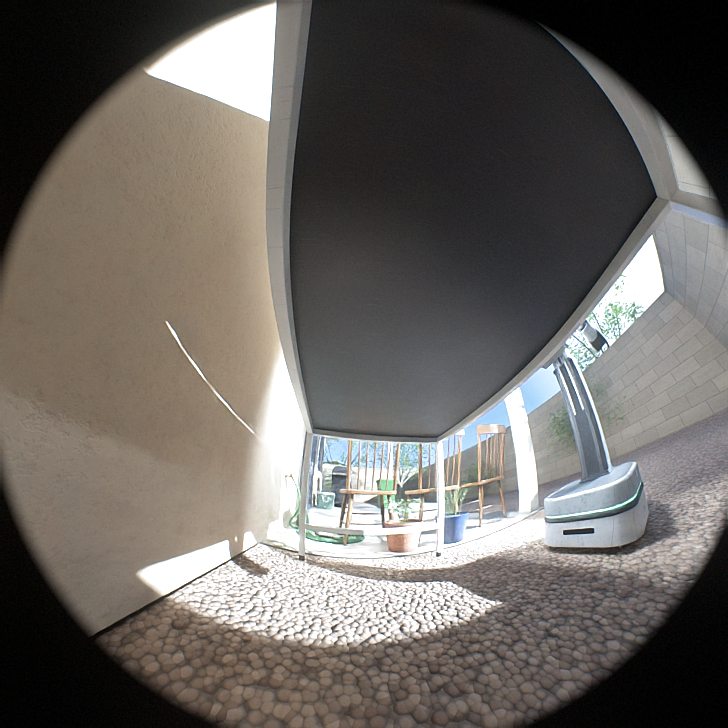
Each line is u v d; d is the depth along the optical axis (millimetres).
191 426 359
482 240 249
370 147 139
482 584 302
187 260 250
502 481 4038
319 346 501
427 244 277
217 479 456
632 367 1090
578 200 106
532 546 428
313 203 217
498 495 3558
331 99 68
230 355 576
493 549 584
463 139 107
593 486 289
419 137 118
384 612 246
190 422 356
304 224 247
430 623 176
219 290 426
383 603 295
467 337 452
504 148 98
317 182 185
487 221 216
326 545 915
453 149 125
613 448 1244
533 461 1272
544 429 3134
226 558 343
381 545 1005
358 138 125
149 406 207
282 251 260
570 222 148
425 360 533
